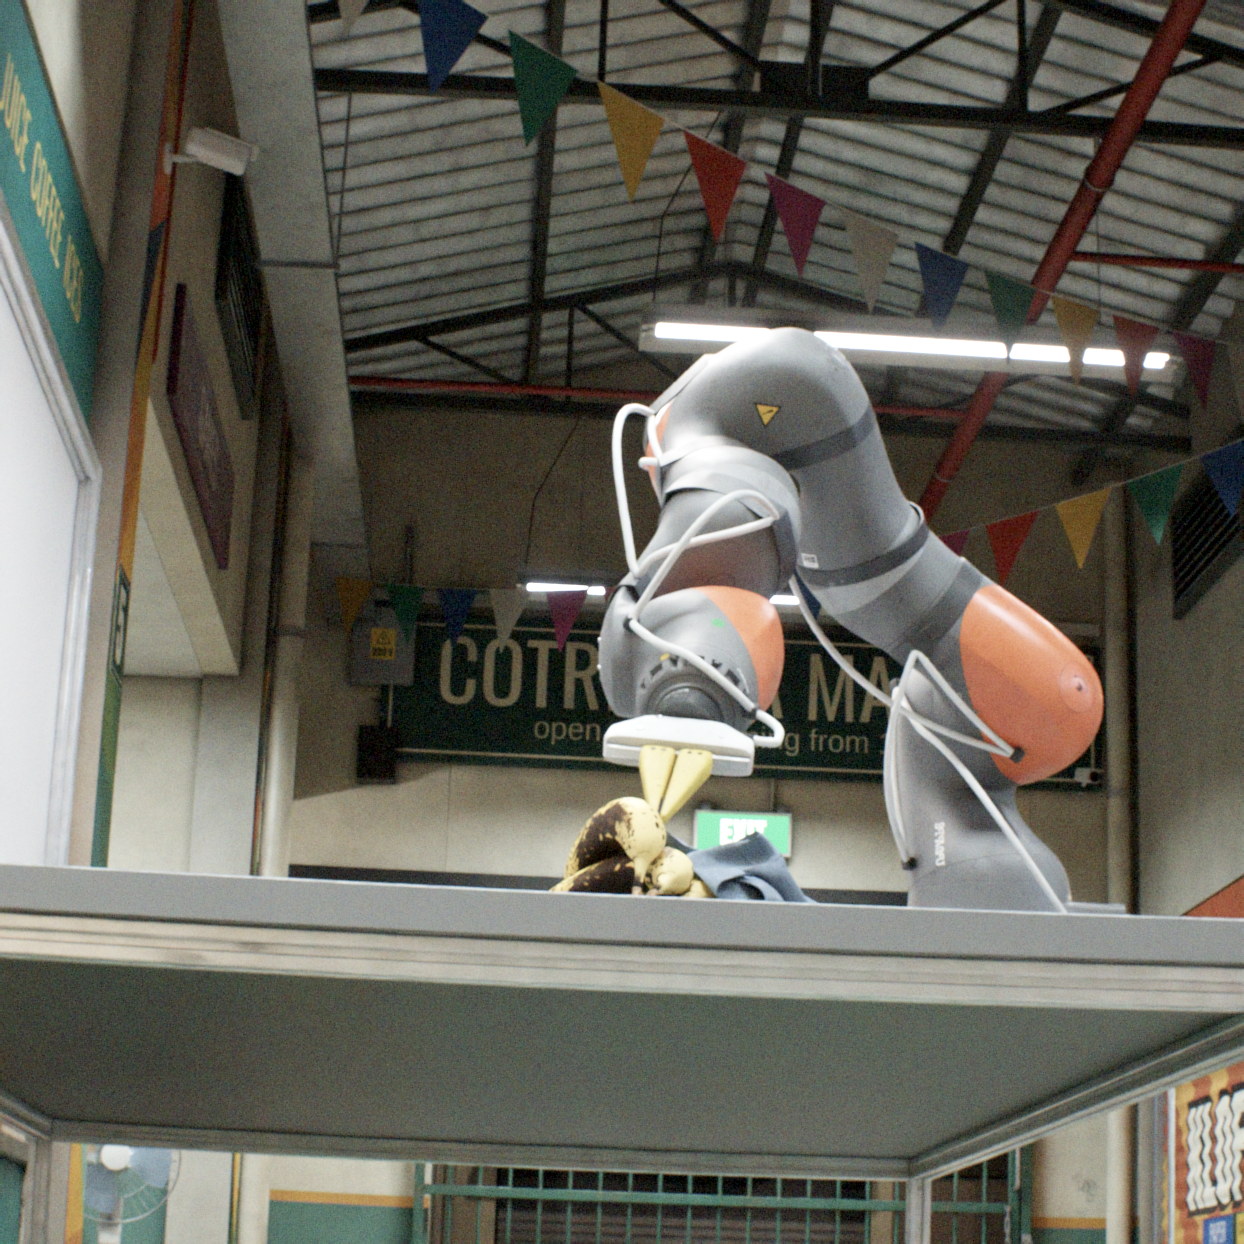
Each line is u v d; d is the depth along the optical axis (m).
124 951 1.876
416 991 2.187
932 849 2.717
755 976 1.902
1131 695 10.932
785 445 2.616
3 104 4.227
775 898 1.983
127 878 1.880
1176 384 10.297
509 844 10.716
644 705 2.265
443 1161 3.666
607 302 10.591
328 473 9.082
